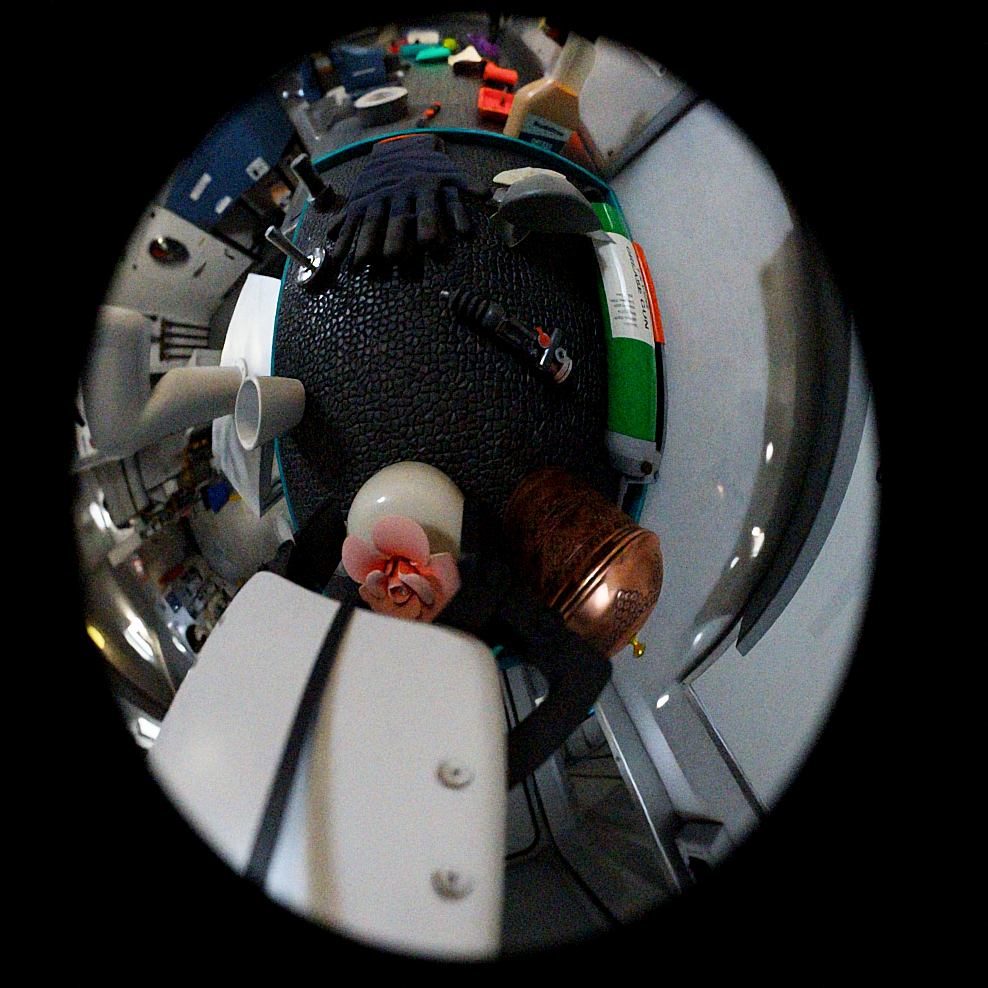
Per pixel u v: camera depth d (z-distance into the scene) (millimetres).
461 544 69
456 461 157
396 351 121
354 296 94
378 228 59
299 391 102
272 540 1083
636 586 59
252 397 62
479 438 154
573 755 1026
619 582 63
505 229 80
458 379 137
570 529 100
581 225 51
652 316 87
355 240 66
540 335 104
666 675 88
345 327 103
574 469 177
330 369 112
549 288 115
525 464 167
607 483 191
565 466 174
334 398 122
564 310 124
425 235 71
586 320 128
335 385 118
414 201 56
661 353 98
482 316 109
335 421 128
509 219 66
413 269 96
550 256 101
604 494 195
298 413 108
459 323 121
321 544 80
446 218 76
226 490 742
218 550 852
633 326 88
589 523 94
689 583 103
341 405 125
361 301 98
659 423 129
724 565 55
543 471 160
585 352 140
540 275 110
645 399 106
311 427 124
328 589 181
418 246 87
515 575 209
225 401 97
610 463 153
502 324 110
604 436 157
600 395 156
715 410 65
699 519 101
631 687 144
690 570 106
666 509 158
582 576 77
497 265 104
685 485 125
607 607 62
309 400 116
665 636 119
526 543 128
